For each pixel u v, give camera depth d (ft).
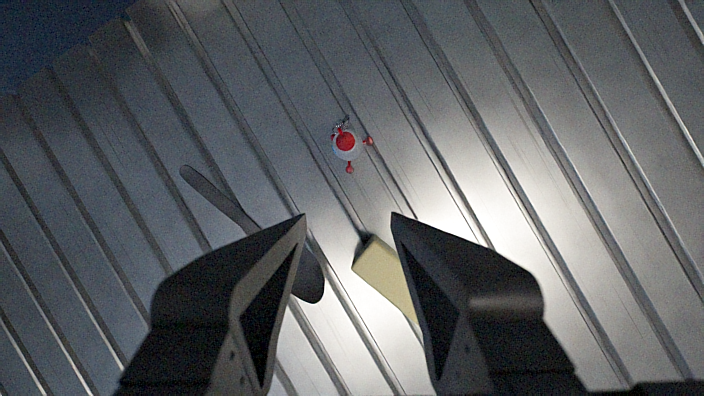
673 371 0.840
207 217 0.917
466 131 0.847
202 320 0.225
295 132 0.883
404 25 0.844
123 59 0.910
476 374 0.219
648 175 0.817
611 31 0.805
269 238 0.343
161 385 0.194
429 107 0.851
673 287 0.828
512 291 0.232
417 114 0.855
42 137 0.971
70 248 0.957
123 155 0.927
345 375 0.912
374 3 0.847
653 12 0.795
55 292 0.969
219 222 0.915
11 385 1.000
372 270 0.778
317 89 0.872
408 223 0.400
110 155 0.930
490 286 0.234
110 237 0.945
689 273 0.850
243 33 0.918
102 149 0.931
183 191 0.919
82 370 0.995
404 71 0.850
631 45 0.813
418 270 0.389
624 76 0.808
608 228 0.834
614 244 0.842
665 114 0.828
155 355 0.208
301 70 0.872
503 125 0.838
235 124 0.895
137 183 0.928
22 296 0.979
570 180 0.870
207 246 0.954
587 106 0.819
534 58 0.823
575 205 0.835
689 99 0.799
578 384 0.194
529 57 0.824
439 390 0.308
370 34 0.855
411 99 0.853
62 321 0.973
